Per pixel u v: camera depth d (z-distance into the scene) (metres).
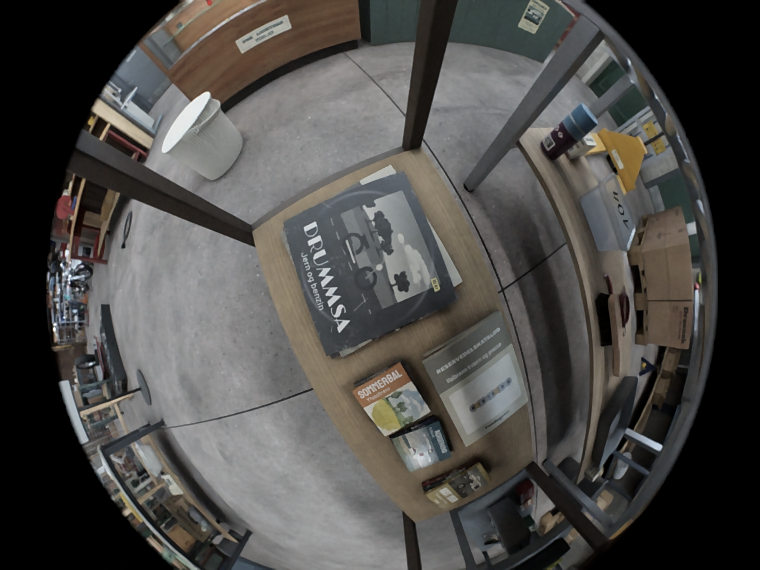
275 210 0.458
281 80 0.670
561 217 0.339
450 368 0.388
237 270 0.631
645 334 0.494
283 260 0.431
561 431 0.603
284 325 0.426
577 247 0.335
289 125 0.654
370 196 0.416
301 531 0.575
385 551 0.568
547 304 0.628
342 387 0.421
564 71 0.092
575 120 0.188
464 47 0.692
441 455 0.395
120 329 0.612
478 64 0.681
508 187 0.644
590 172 0.346
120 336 0.609
